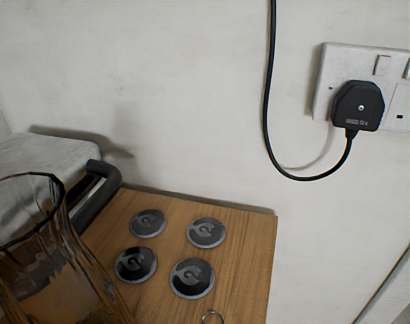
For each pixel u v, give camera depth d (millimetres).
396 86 242
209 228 370
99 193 307
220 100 344
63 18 337
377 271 433
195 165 415
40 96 429
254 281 304
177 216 399
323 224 408
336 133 322
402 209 352
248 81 319
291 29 273
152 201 428
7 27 369
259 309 274
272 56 277
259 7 270
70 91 404
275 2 248
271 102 326
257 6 270
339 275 465
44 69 394
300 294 530
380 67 234
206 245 346
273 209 420
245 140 366
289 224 428
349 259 435
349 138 270
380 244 398
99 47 348
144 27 316
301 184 379
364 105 242
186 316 269
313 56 282
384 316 474
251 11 274
